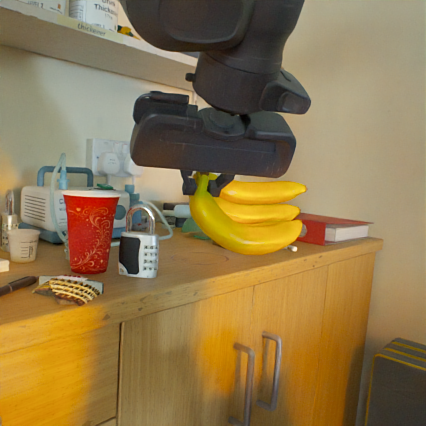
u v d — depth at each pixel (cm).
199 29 37.7
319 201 127.9
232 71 43.5
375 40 115.2
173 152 51.5
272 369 81.7
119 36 76.9
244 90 44.8
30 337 42.3
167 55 85.8
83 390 49.8
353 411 118.1
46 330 43.5
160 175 119.6
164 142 50.3
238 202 66.2
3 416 42.8
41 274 58.2
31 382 44.7
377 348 118.4
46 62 91.4
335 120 123.6
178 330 60.7
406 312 113.0
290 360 86.7
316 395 98.4
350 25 119.5
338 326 102.8
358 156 119.7
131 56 86.3
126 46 78.9
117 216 85.2
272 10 39.7
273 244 57.8
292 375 88.1
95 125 102.3
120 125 107.6
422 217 109.6
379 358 99.4
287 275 78.4
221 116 52.1
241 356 73.3
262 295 75.9
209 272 65.6
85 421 50.5
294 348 87.3
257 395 78.8
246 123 53.0
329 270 95.3
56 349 46.5
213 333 66.8
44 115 92.6
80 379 49.3
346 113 121.4
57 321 44.4
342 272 100.7
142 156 51.0
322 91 125.8
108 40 75.6
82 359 49.2
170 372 60.5
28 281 52.1
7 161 87.9
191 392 64.5
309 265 84.3
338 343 104.1
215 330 67.1
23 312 43.7
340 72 122.0
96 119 102.3
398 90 112.0
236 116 53.6
